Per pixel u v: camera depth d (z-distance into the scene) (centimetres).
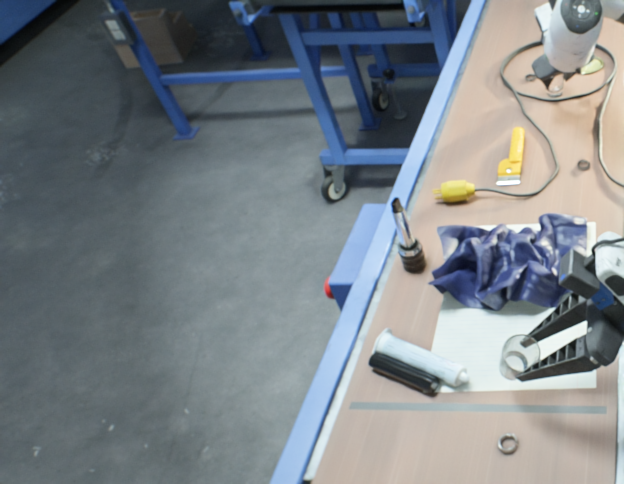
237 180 259.8
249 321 208.3
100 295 218.3
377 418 90.0
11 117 297.7
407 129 281.2
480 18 176.0
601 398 91.2
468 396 92.0
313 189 254.4
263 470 172.3
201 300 215.3
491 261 104.3
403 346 94.7
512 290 99.5
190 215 245.7
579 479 82.9
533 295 100.2
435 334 99.9
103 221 244.8
